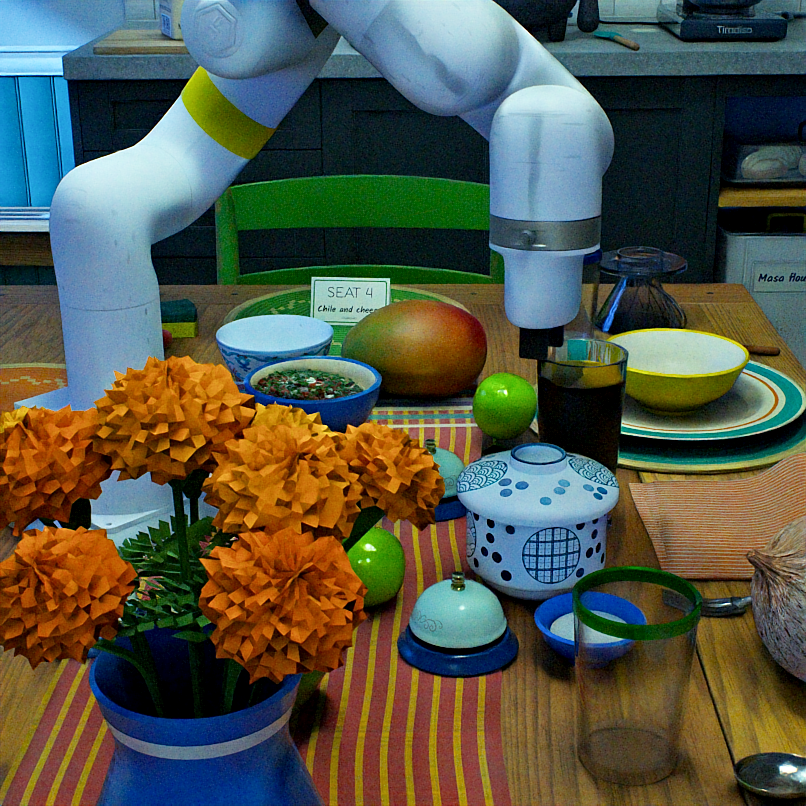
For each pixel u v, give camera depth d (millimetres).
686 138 2929
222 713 622
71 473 558
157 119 2914
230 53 1007
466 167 2971
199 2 1004
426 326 1398
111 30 3311
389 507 603
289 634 499
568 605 1005
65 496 561
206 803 608
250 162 2974
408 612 1044
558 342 1043
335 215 2015
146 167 1144
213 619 508
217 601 502
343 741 893
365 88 2911
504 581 1040
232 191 1989
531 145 952
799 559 903
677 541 1140
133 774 616
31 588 521
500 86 1002
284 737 632
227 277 2011
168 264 3060
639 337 1446
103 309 1126
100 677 621
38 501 559
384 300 1670
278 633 494
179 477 544
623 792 844
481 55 954
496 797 837
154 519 1171
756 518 1174
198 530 636
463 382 1420
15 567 533
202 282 3073
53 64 3530
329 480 538
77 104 2941
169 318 1648
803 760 856
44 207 3630
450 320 1408
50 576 523
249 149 1187
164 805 609
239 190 1990
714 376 1326
